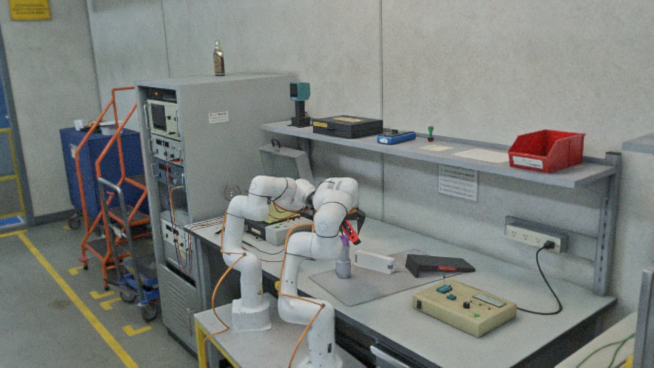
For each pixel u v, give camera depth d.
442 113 2.389
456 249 2.394
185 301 3.185
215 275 3.038
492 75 2.162
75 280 4.464
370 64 2.678
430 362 1.595
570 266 2.053
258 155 3.072
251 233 2.670
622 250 1.892
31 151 5.724
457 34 2.254
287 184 2.101
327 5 2.843
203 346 2.046
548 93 1.995
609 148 1.862
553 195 2.054
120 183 4.719
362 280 2.116
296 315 1.663
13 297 4.202
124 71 5.307
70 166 5.402
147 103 3.186
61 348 3.464
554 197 2.052
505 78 2.120
